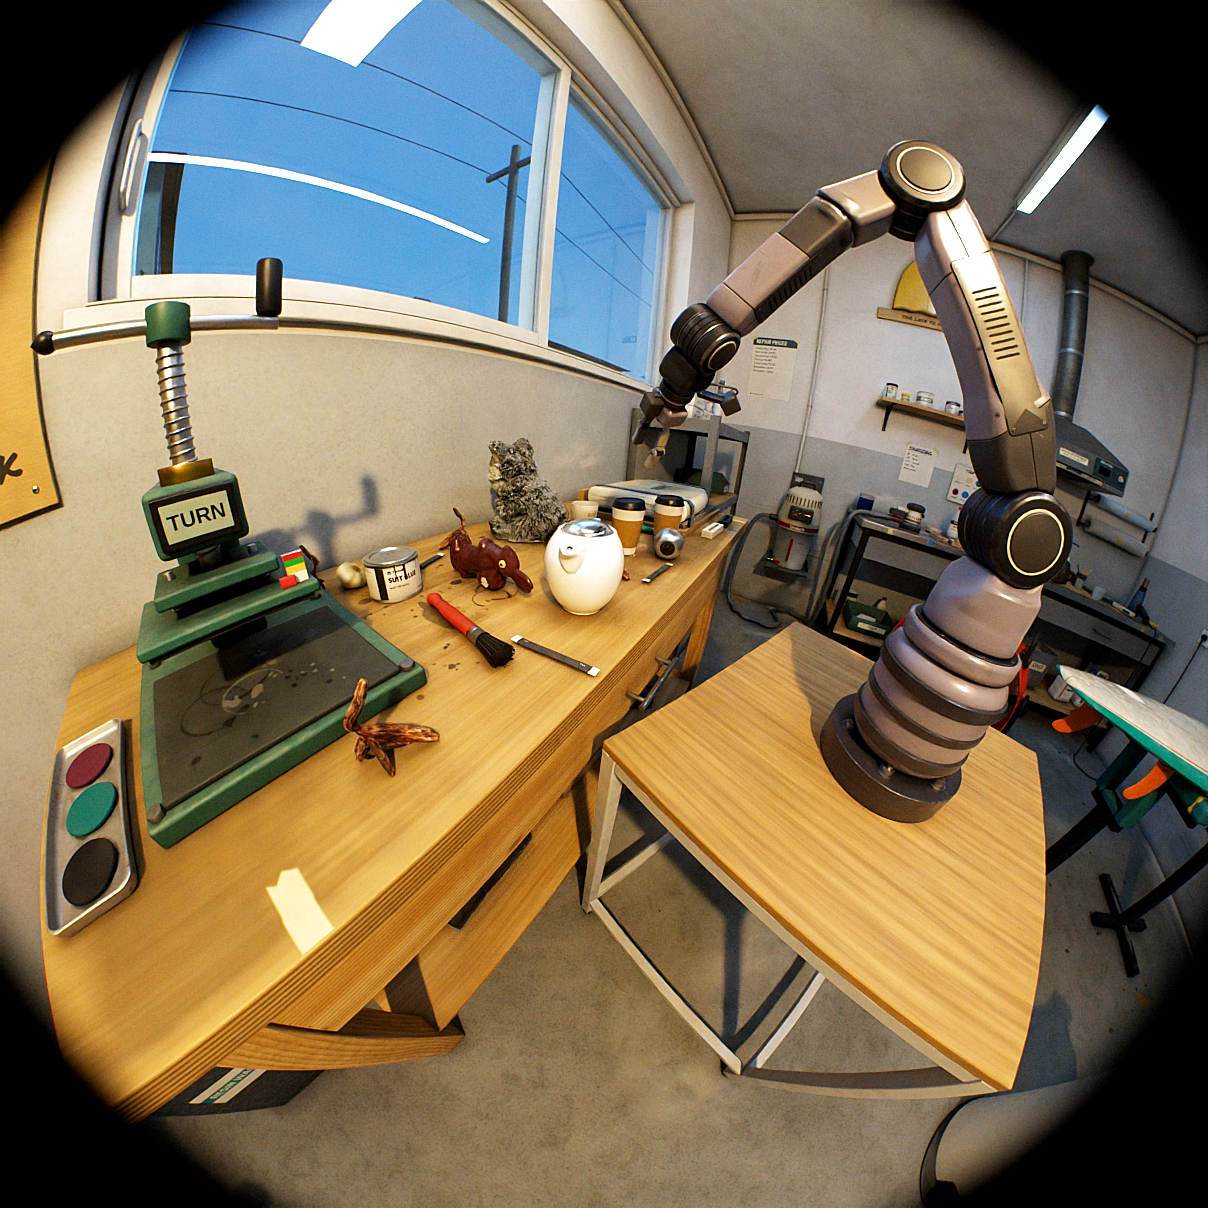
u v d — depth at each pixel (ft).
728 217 5.044
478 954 1.686
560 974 2.020
